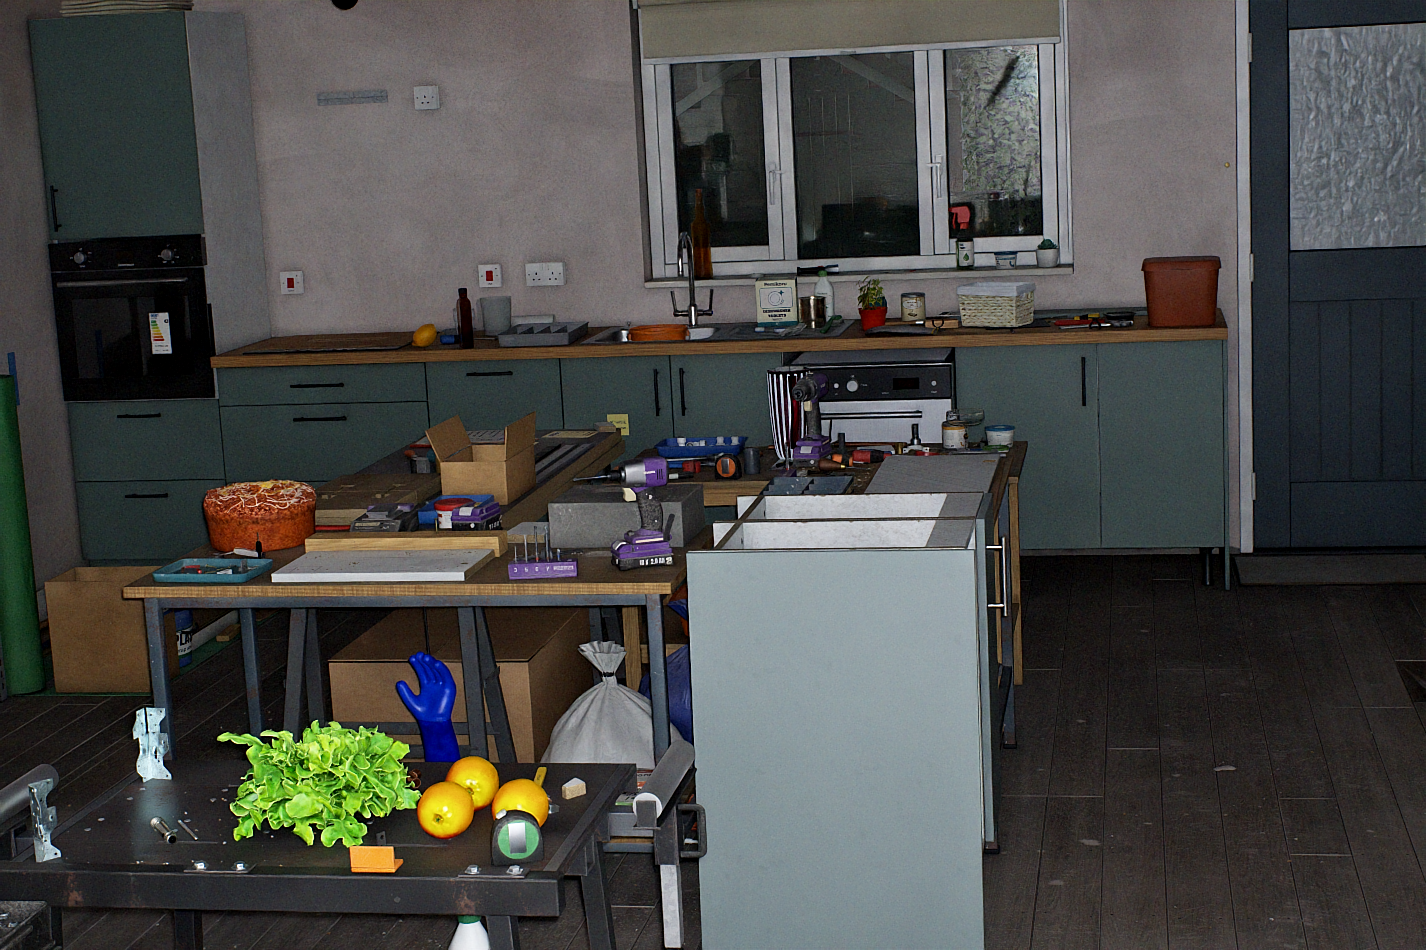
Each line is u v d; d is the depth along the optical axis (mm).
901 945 4514
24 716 6813
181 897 2975
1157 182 7993
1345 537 8121
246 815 3194
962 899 4479
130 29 7980
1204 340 7494
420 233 8524
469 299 8536
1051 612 7453
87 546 8377
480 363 7969
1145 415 7575
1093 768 5783
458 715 5774
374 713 5816
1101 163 8017
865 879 4512
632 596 4523
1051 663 6819
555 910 2880
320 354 8030
